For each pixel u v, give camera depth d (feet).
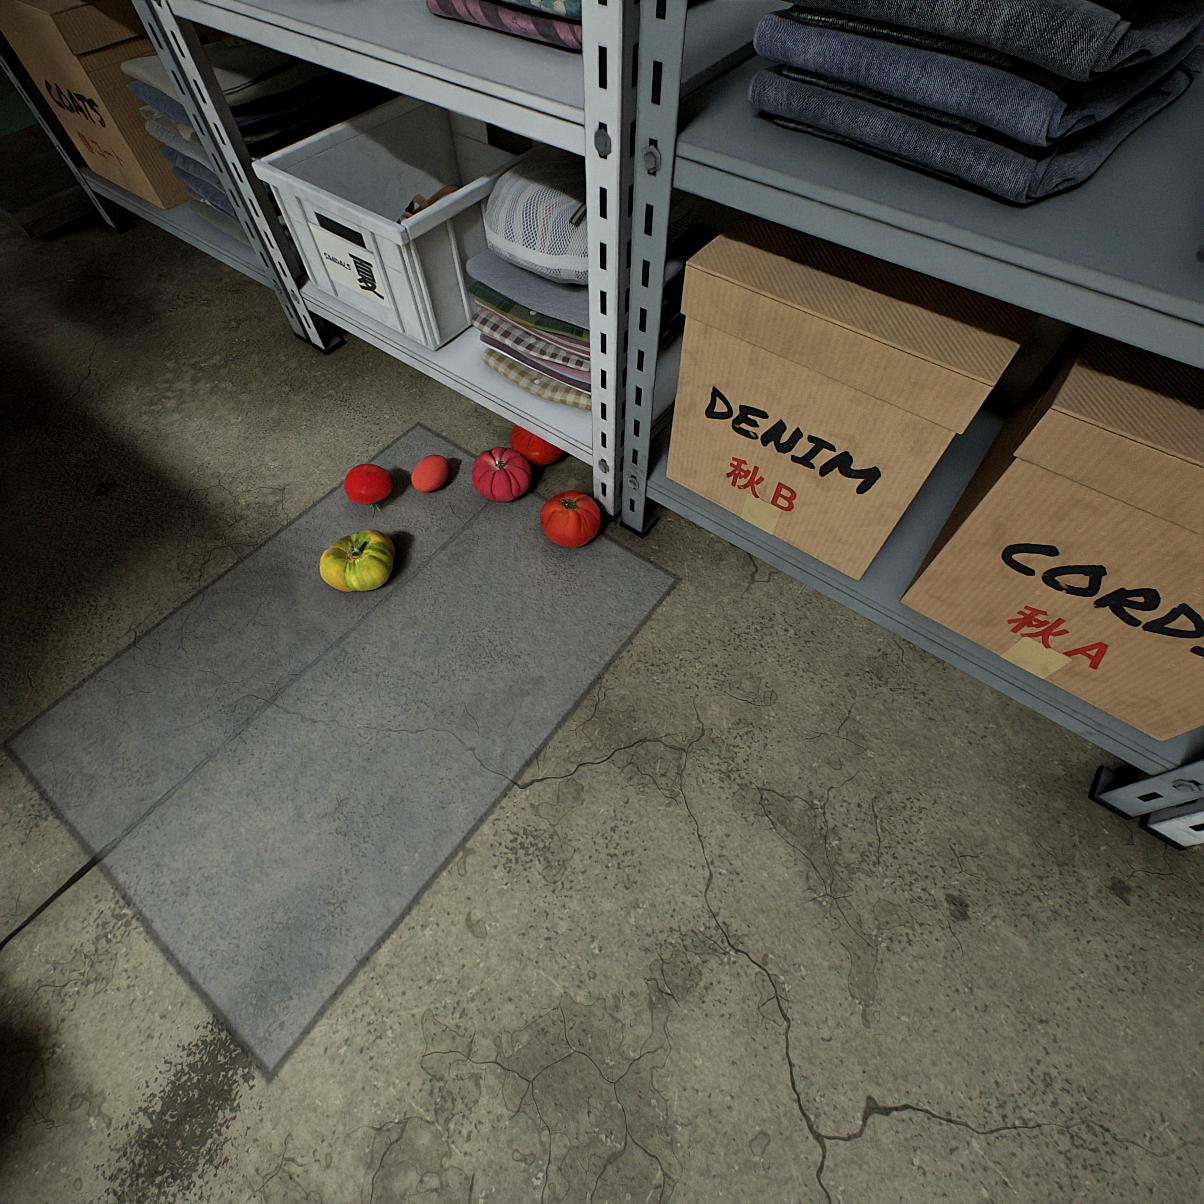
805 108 1.520
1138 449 1.484
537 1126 1.887
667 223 1.782
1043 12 1.128
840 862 2.276
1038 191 1.365
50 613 2.892
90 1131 1.893
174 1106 1.923
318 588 2.950
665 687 2.656
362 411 3.609
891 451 1.922
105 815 2.396
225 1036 2.017
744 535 2.584
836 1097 1.916
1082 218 1.372
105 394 3.715
